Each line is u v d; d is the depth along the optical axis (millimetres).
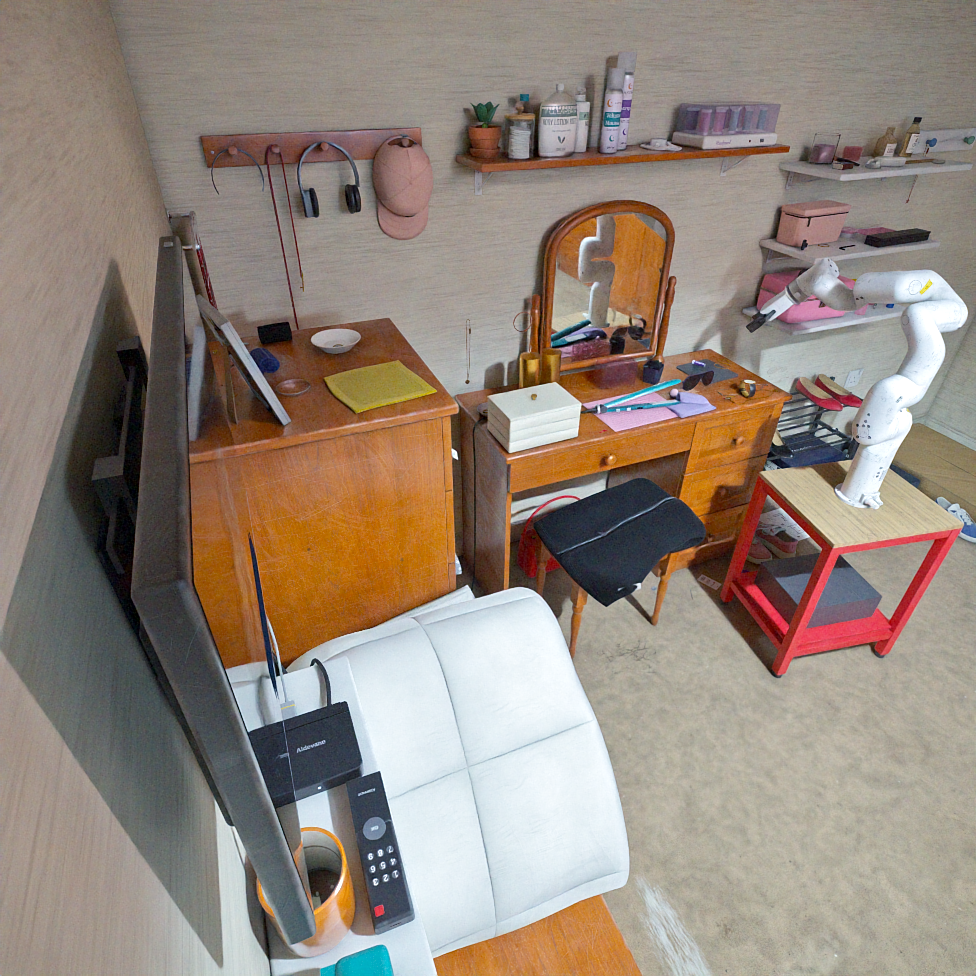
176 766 439
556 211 1953
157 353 391
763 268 2401
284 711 810
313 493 1167
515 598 1192
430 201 1791
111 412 494
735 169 2116
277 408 1070
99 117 803
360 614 1387
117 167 861
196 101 1464
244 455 1072
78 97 682
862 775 1821
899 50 2107
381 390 1198
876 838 1676
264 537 1179
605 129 1734
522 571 2525
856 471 1858
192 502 282
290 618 1315
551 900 1012
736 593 2269
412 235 1810
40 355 357
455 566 1423
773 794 1774
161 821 377
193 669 249
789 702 2024
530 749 1019
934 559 1898
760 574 2220
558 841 1004
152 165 1466
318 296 1816
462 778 979
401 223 1772
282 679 855
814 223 2200
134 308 724
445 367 2106
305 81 1523
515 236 1947
